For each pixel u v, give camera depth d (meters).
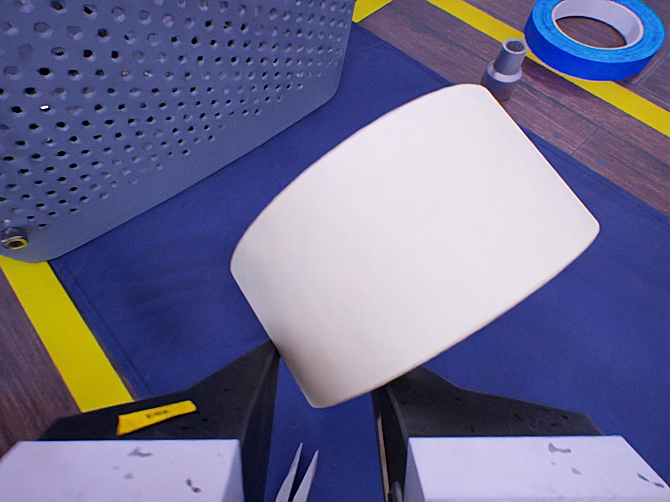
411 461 0.063
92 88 0.186
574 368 0.233
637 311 0.248
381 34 0.384
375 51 0.370
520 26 0.384
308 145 0.318
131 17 0.170
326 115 0.333
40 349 0.247
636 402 0.224
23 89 0.166
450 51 0.370
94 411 0.075
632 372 0.231
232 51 0.221
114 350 0.244
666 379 0.229
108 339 0.248
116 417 0.073
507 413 0.074
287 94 0.286
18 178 0.200
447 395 0.082
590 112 0.329
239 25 0.211
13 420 0.228
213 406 0.077
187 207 0.293
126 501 0.054
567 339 0.241
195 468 0.059
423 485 0.057
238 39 0.217
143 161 0.244
